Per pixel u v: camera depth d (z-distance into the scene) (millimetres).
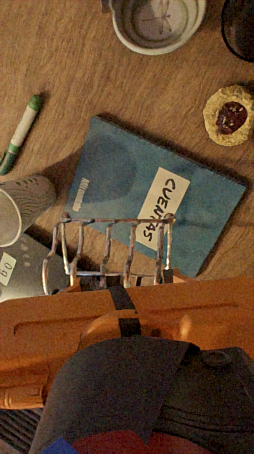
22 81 449
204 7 330
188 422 112
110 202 461
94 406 116
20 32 426
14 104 464
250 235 429
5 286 574
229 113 369
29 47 429
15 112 468
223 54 366
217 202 416
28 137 476
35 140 475
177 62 383
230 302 215
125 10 359
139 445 99
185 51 376
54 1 400
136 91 408
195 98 390
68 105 441
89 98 429
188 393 126
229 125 373
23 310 234
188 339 183
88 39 403
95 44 403
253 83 367
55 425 118
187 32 342
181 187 423
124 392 119
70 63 420
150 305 223
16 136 465
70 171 475
